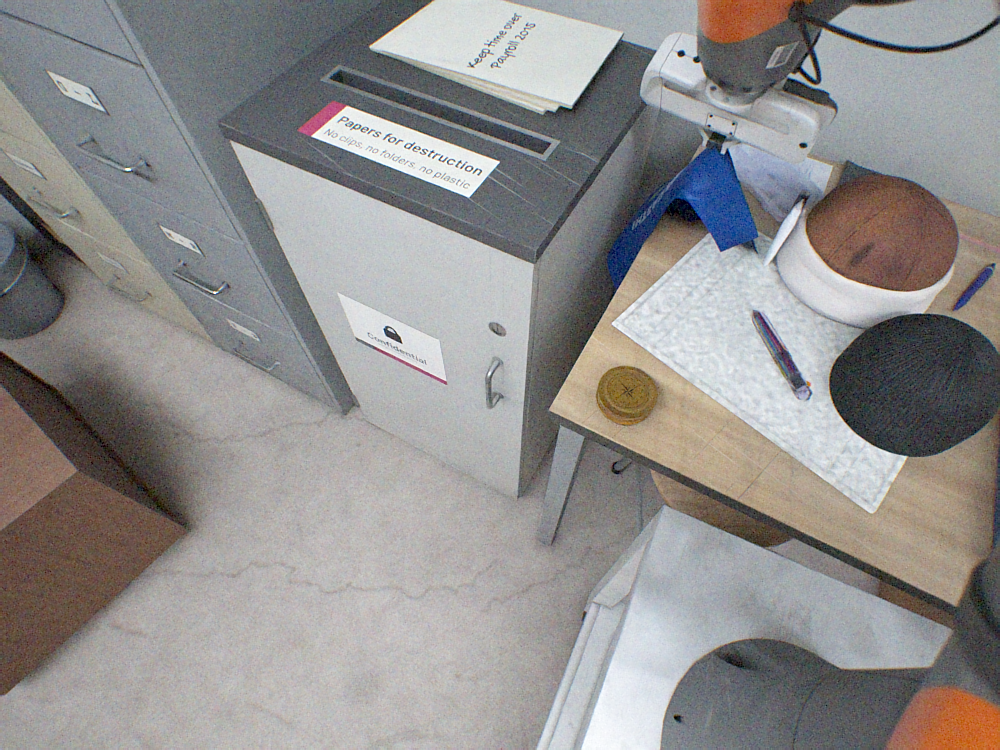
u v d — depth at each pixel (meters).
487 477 1.353
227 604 1.269
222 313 1.332
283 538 1.350
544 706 1.181
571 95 0.725
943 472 0.664
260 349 1.415
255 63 0.798
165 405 1.528
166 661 1.206
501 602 1.288
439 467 1.455
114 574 1.182
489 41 0.787
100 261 1.513
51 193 1.253
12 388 1.140
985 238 0.873
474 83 0.750
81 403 1.525
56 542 1.009
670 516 0.657
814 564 1.347
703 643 0.586
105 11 0.628
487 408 1.020
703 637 0.589
